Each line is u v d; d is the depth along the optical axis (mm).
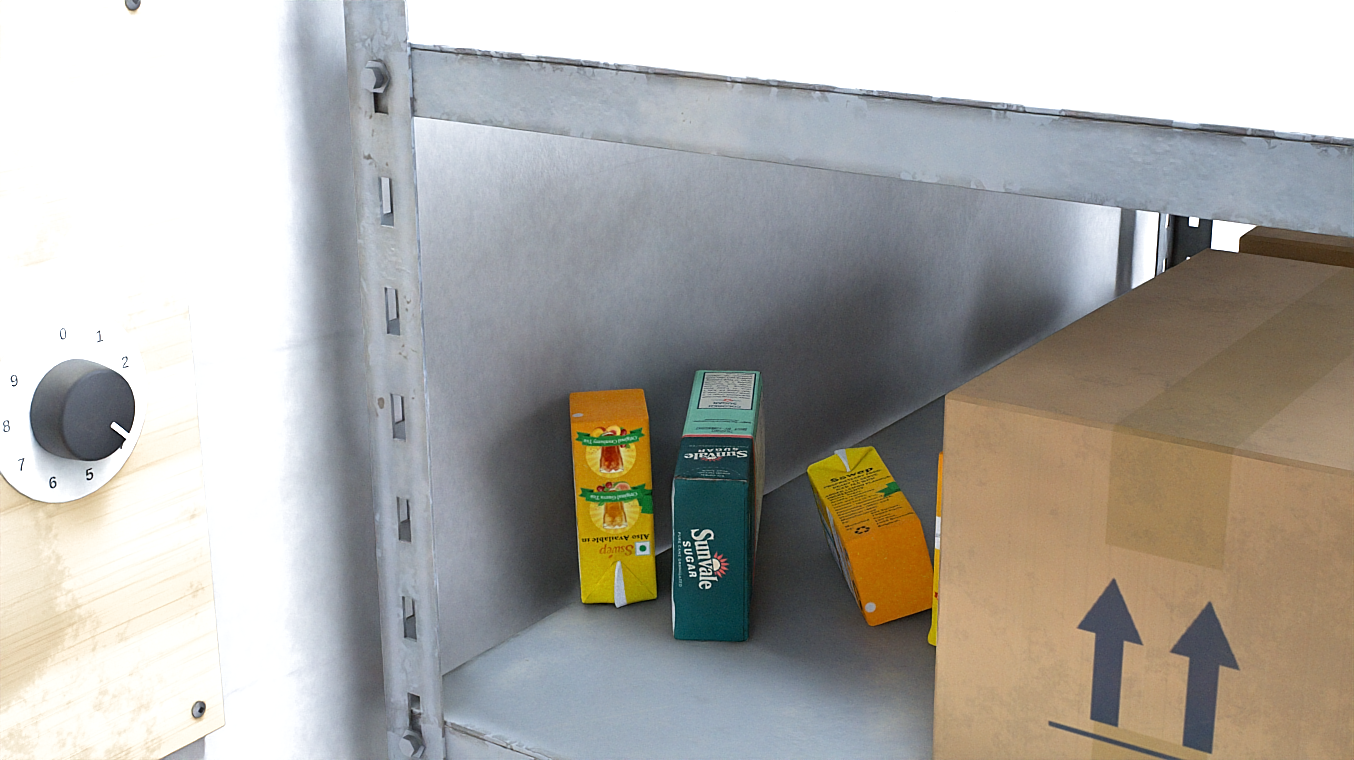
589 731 914
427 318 967
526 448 1051
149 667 836
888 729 913
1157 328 904
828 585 1071
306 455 913
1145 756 805
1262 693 767
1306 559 742
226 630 890
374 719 986
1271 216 631
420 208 949
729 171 1168
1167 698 792
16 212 741
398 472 897
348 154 902
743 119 740
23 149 739
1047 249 1570
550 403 1061
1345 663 744
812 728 915
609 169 1069
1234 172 635
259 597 903
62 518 784
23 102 736
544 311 1043
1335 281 980
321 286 902
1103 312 930
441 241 965
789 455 1285
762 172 1198
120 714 827
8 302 745
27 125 739
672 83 755
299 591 925
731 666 977
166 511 829
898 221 1354
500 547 1047
